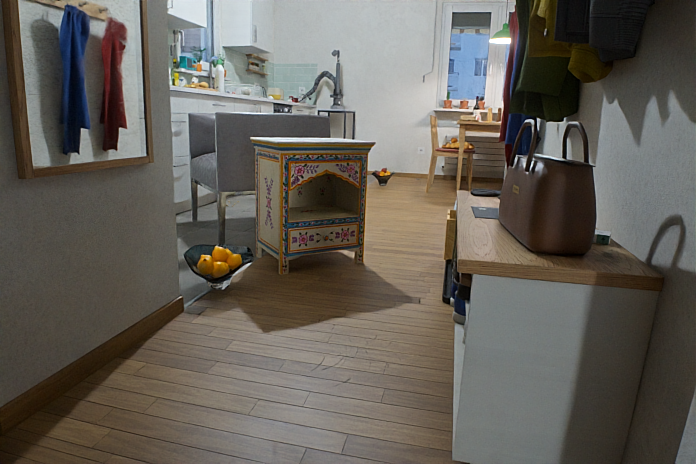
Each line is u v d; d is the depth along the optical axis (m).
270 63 6.118
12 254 0.980
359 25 5.880
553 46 1.174
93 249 1.222
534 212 0.838
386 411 1.124
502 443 0.871
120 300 1.344
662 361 0.716
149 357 1.337
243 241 2.662
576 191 0.812
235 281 2.000
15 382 1.008
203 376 1.250
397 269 2.239
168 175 1.529
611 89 1.074
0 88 0.916
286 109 5.149
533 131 0.878
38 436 0.975
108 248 1.278
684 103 0.711
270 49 5.226
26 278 1.021
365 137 6.181
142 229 1.420
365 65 5.974
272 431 1.036
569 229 0.821
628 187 0.928
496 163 5.793
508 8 5.437
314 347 1.437
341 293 1.902
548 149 1.769
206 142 2.985
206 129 2.975
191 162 2.997
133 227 1.377
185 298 1.791
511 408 0.851
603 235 0.936
